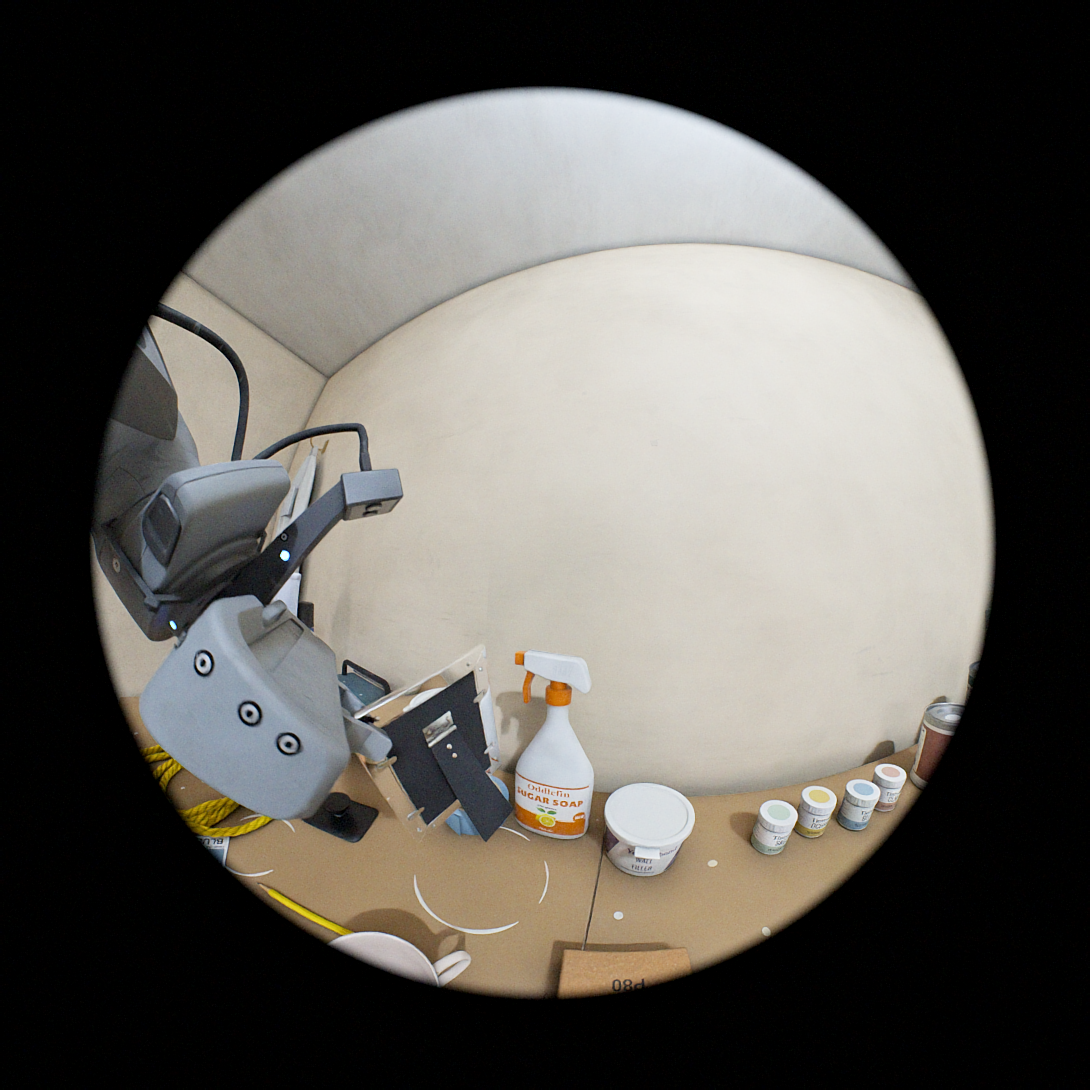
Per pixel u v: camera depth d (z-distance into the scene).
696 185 0.295
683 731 0.307
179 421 0.051
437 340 0.767
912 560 0.195
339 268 0.567
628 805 0.206
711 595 0.343
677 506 0.388
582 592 0.409
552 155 0.282
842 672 0.228
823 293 0.322
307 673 0.087
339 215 0.344
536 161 0.305
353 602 0.590
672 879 0.120
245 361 0.658
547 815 0.215
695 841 0.165
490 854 0.173
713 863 0.124
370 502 0.142
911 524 0.204
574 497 0.449
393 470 0.155
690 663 0.331
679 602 0.357
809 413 0.324
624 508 0.417
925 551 0.180
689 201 0.362
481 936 0.068
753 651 0.300
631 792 0.230
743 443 0.367
